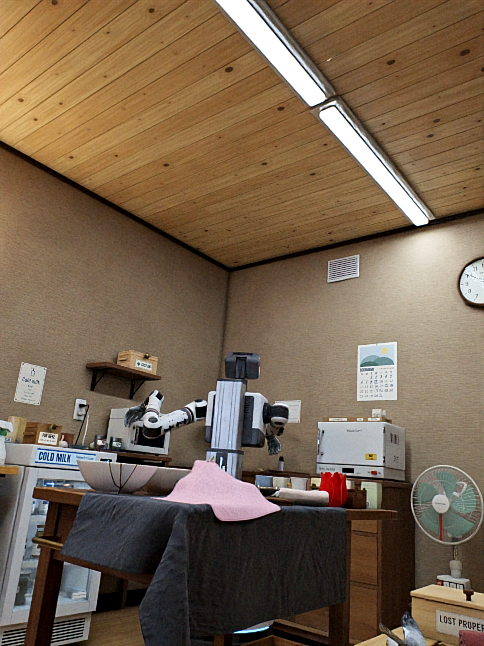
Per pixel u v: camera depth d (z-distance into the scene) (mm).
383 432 2694
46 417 2858
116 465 1203
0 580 2126
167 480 1376
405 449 2985
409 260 3295
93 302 3191
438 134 2485
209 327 4011
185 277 3864
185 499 1166
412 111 2350
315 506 1472
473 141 2513
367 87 2233
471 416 2811
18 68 2294
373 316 3346
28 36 2117
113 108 2497
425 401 2988
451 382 2926
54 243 3024
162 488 1383
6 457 2357
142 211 3465
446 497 2453
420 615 1381
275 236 3658
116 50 2151
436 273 3158
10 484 2275
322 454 2876
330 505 1539
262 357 3824
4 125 2694
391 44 2008
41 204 2987
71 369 3016
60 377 2954
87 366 3084
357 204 3157
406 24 1917
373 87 2230
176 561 909
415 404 3020
